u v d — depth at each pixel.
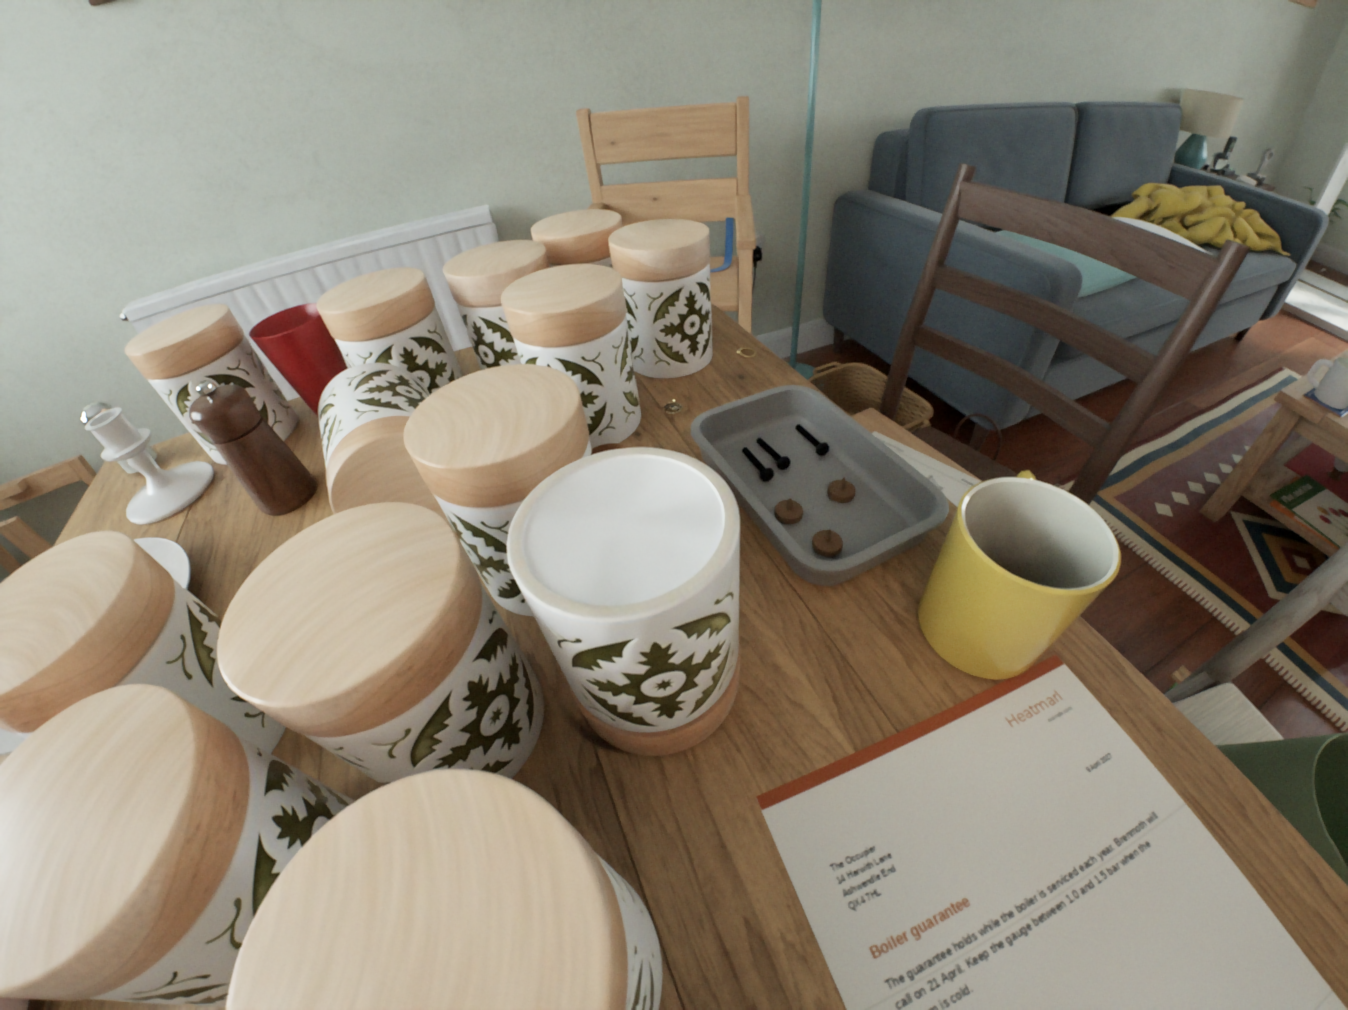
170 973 0.138
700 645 0.214
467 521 0.285
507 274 0.454
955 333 1.384
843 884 0.228
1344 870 0.268
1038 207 0.632
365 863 0.130
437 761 0.223
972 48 1.501
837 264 1.737
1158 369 0.546
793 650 0.319
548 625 0.203
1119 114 1.613
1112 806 0.237
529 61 1.125
